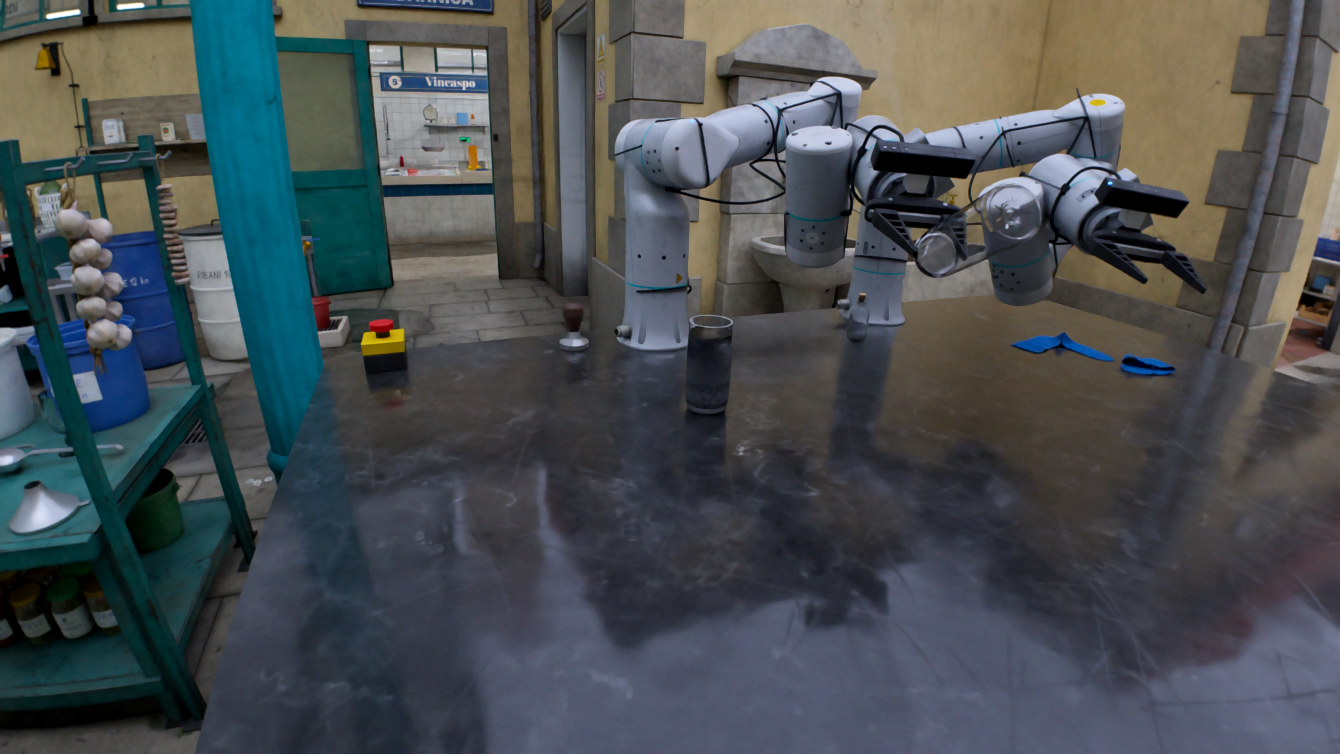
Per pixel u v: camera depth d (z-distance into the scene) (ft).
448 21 14.986
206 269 10.032
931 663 1.432
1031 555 1.845
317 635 1.424
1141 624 1.542
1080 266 12.295
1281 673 1.331
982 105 12.189
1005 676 1.389
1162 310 10.695
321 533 1.816
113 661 3.682
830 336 4.051
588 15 10.945
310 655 1.362
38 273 2.644
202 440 7.854
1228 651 1.424
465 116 31.352
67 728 3.542
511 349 3.558
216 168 4.826
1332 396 3.328
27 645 3.618
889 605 1.629
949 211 2.313
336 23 13.947
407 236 23.654
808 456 2.439
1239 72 8.804
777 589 1.683
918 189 2.338
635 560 1.783
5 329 4.303
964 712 1.292
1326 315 15.462
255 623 1.438
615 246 10.917
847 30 10.340
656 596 1.640
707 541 1.885
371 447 2.359
